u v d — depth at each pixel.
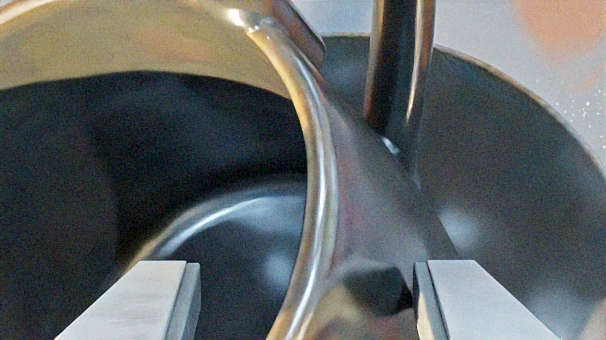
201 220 0.255
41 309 0.242
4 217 0.230
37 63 0.210
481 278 0.175
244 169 0.248
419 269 0.181
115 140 0.234
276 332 0.158
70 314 0.250
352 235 0.167
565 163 0.232
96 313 0.162
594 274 0.222
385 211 0.182
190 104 0.229
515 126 0.239
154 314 0.162
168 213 0.255
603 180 0.227
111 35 0.206
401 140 0.223
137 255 0.256
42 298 0.242
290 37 0.186
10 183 0.227
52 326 0.246
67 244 0.243
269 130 0.233
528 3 1.757
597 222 0.225
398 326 0.181
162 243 0.256
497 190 0.238
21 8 0.199
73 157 0.233
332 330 0.164
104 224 0.248
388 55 0.214
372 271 0.174
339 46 0.262
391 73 0.216
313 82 0.174
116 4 0.198
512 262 0.232
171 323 0.161
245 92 0.219
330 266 0.162
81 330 0.156
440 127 0.248
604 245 0.223
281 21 0.183
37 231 0.237
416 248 0.190
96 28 0.205
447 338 0.156
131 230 0.253
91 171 0.237
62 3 0.199
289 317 0.159
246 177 0.251
